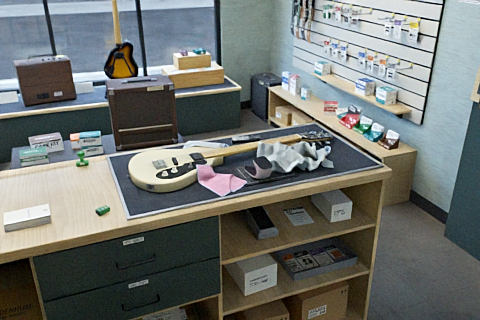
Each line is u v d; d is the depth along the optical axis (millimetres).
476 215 2862
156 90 3137
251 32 5199
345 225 2047
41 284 1544
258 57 5350
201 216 1673
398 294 2637
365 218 2097
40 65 4170
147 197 1729
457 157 3065
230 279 2121
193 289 1796
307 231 2006
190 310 2147
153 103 3168
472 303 2572
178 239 1676
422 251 2994
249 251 1880
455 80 2978
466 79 2899
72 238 1518
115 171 1928
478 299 2600
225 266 2186
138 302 1721
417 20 3159
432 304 2566
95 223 1590
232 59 5240
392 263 2885
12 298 1846
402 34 3316
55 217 1629
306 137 2124
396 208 3465
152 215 1631
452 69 2986
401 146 3455
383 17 3472
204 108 4748
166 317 2082
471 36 2815
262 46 5315
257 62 5371
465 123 2960
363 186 2105
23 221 1559
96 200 1731
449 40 2972
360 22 3731
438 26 3014
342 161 1994
